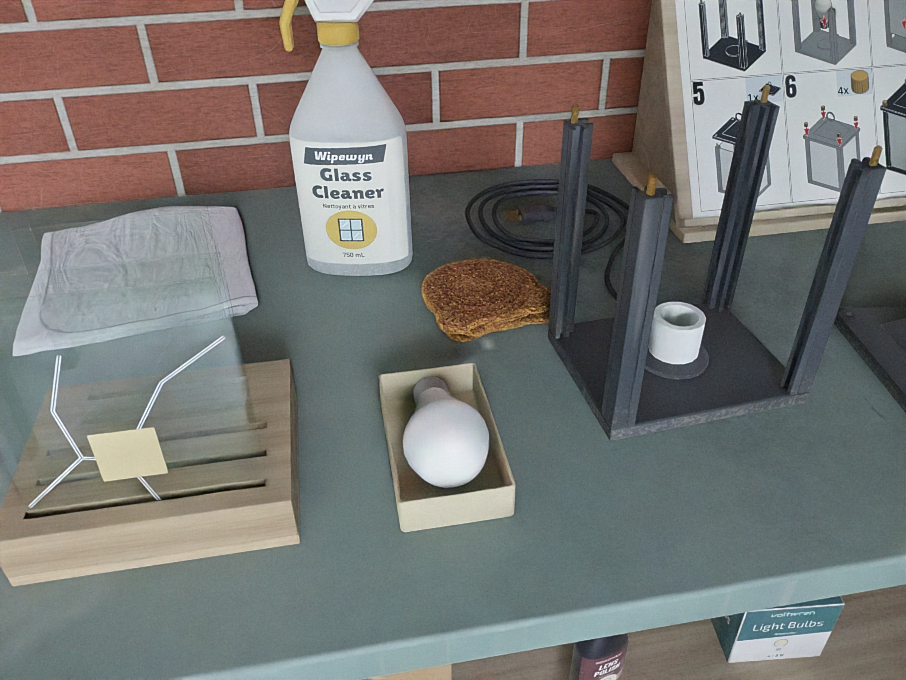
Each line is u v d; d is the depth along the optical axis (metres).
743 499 0.498
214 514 0.447
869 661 0.998
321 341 0.647
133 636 0.425
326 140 0.650
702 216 0.776
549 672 0.993
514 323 0.655
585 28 0.860
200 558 0.467
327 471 0.524
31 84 0.793
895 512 0.487
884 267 0.729
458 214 0.833
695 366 0.582
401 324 0.665
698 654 1.010
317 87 0.635
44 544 0.437
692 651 1.013
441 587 0.447
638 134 0.908
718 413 0.554
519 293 0.675
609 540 0.473
